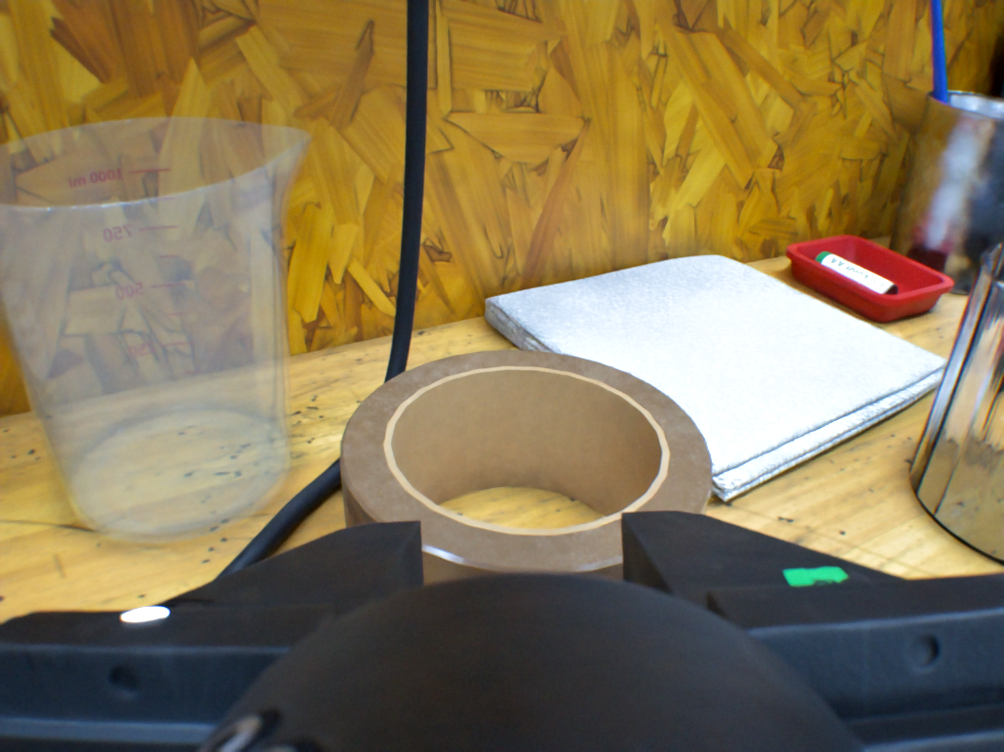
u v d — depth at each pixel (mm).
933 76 430
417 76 253
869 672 67
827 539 261
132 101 276
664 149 401
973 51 483
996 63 500
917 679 67
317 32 295
